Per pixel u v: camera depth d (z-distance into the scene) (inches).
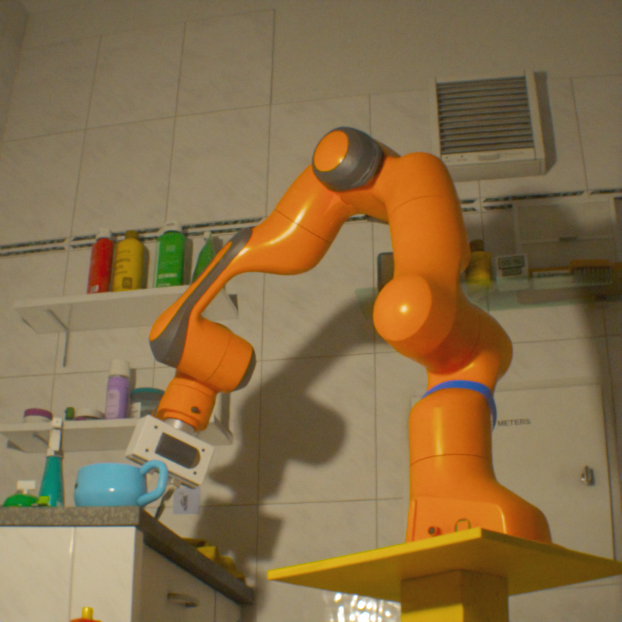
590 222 90.63
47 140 108.83
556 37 102.41
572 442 84.50
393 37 106.03
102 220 103.04
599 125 96.91
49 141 108.71
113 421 87.11
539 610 80.02
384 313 54.82
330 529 86.08
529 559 48.42
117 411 89.73
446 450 53.22
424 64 103.87
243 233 67.57
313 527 86.42
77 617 58.75
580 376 87.31
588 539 80.96
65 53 113.71
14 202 106.28
